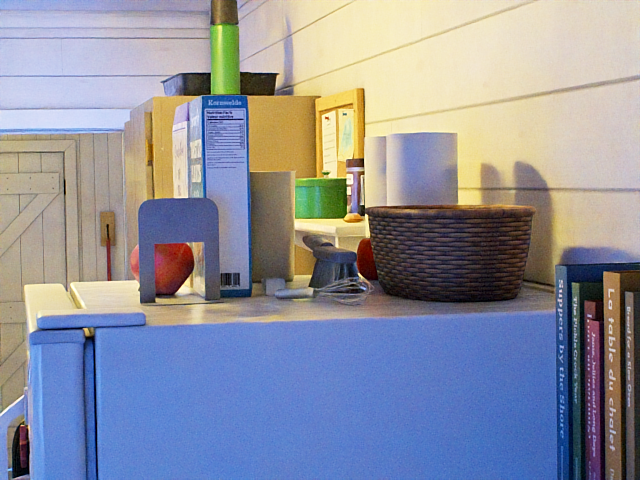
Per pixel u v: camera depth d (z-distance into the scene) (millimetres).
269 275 2268
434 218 1846
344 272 2033
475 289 1856
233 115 1983
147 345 1635
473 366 1717
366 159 2373
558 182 2055
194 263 2079
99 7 5273
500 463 1729
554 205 2073
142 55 5430
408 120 2825
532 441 1736
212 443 1655
